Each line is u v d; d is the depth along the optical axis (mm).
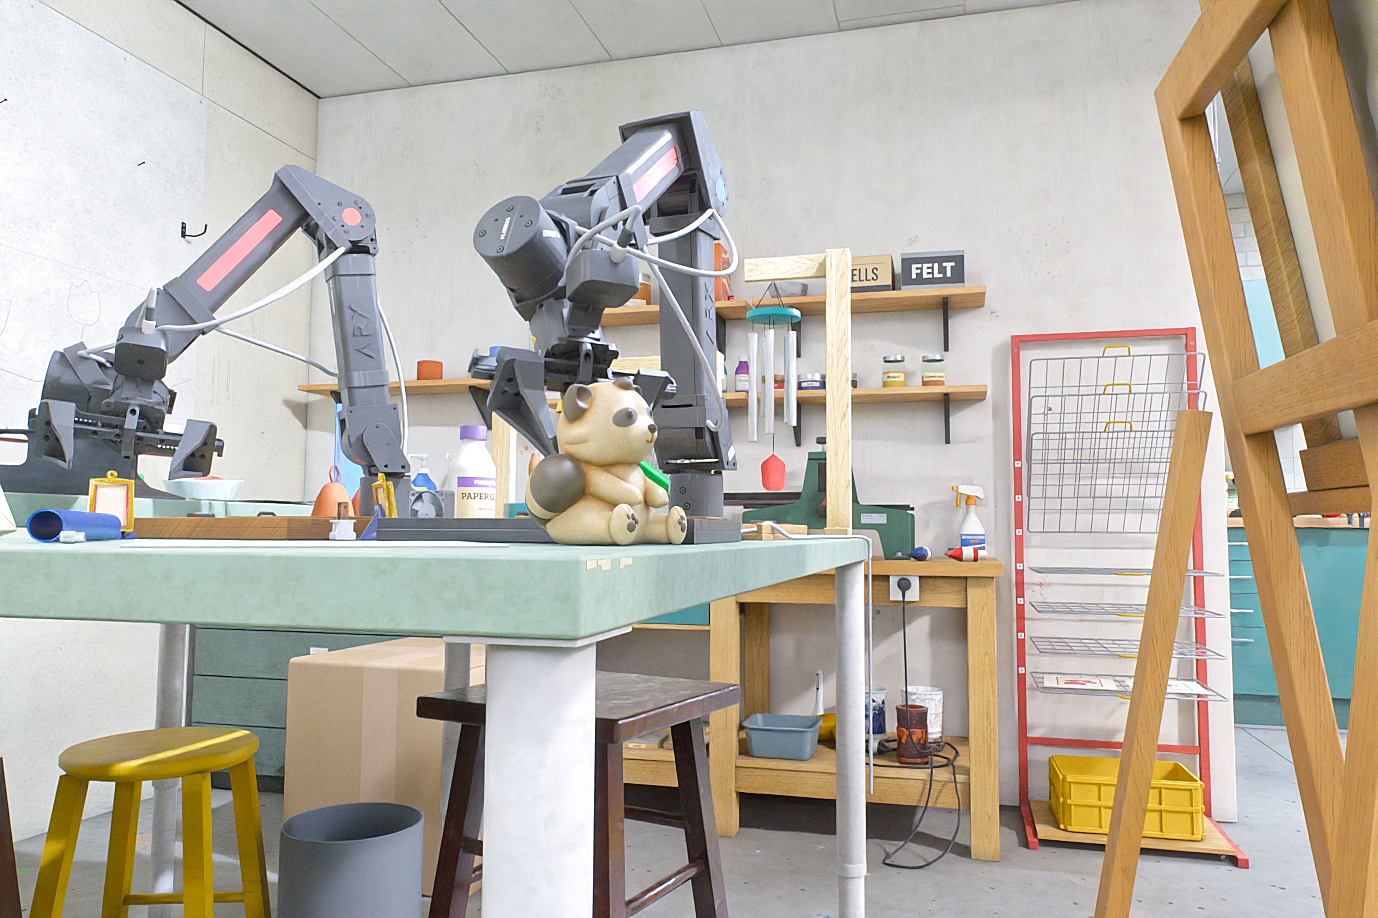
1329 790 841
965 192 3156
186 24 3194
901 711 2648
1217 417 2911
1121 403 2984
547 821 424
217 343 3310
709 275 869
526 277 767
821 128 3299
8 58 2584
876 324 3201
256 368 3493
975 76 3175
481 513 1199
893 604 2603
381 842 1692
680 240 1053
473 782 1225
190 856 1529
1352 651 4086
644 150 940
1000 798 2993
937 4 3139
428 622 423
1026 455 2966
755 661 3133
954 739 2958
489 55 3496
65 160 2746
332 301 1175
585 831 436
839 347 1666
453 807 1229
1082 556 2982
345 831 1891
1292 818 2870
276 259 3603
